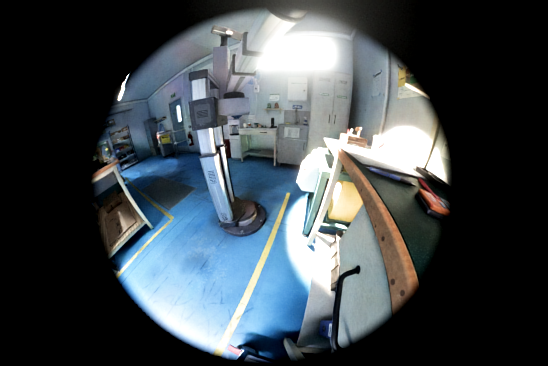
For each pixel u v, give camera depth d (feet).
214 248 2.823
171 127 10.855
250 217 3.446
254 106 7.387
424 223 0.248
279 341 1.015
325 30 2.940
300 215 4.023
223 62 1.742
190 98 8.064
